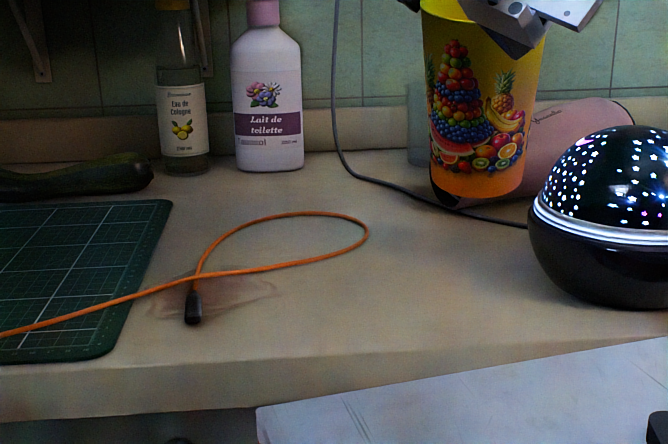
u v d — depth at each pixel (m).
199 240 0.601
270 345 0.433
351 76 0.864
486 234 0.600
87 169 0.710
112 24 0.824
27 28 0.777
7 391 0.413
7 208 0.684
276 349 0.428
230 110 0.865
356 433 0.311
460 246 0.576
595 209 0.450
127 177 0.715
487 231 0.607
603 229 0.446
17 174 0.702
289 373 0.423
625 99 0.884
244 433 0.478
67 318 0.462
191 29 0.832
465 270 0.531
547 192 0.488
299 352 0.424
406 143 0.879
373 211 0.662
